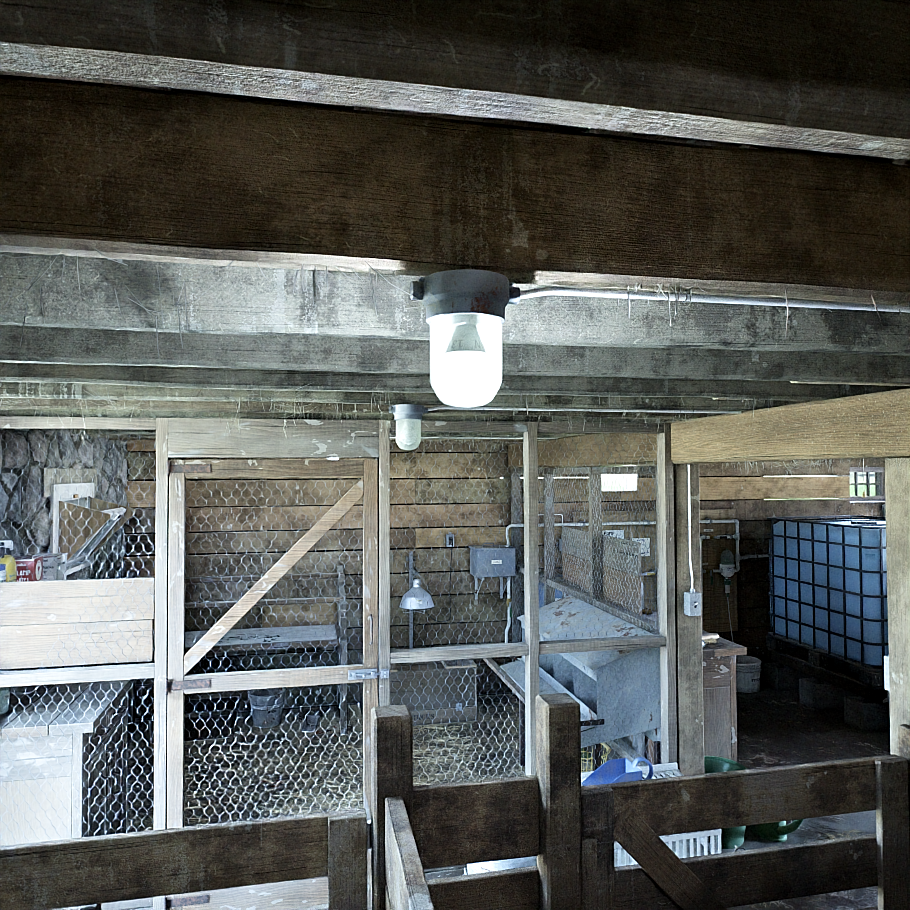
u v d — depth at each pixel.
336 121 0.820
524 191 0.867
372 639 2.917
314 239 0.811
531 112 0.470
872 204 0.967
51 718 2.871
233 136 0.796
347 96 0.447
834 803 1.912
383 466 2.990
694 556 3.283
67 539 3.812
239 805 3.914
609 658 3.340
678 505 3.273
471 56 0.432
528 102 0.457
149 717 4.858
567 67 0.445
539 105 0.461
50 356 1.477
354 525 5.673
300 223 0.808
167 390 2.279
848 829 3.629
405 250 0.835
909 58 0.502
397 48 0.422
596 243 0.886
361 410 2.807
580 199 0.883
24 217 0.747
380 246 0.828
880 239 0.968
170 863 1.563
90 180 0.762
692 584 3.240
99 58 0.404
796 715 5.326
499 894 1.714
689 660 3.259
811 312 1.396
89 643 2.799
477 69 0.433
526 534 3.146
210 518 5.446
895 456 2.068
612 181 0.892
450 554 5.828
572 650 3.146
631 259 0.895
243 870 1.594
